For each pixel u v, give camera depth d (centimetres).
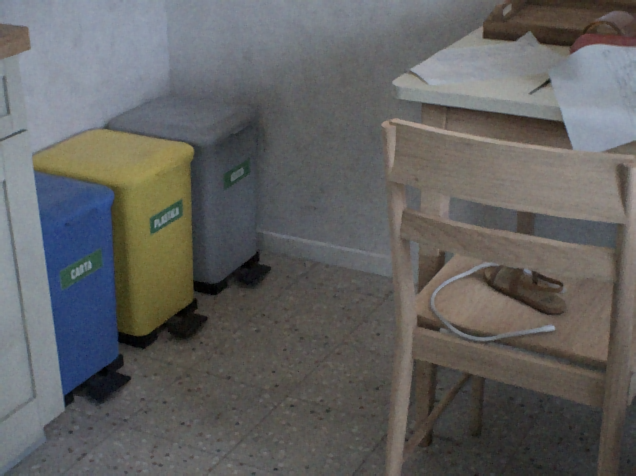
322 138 284.1
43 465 216.4
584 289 182.3
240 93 291.0
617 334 153.6
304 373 245.8
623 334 153.4
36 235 200.7
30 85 252.3
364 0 264.0
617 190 142.6
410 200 278.4
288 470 213.3
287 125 287.7
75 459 218.0
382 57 267.3
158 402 236.2
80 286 230.3
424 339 173.4
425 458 216.0
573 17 226.2
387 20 263.0
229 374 246.1
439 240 159.8
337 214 290.6
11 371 202.5
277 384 241.9
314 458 216.7
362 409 232.2
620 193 142.6
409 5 258.9
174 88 300.8
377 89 271.2
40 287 204.2
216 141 264.0
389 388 239.5
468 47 208.9
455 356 171.6
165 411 233.0
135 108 283.8
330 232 293.8
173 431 226.2
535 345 166.7
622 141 169.8
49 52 255.9
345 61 272.5
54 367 212.0
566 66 181.8
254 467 214.4
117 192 240.7
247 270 287.9
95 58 270.9
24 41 184.8
